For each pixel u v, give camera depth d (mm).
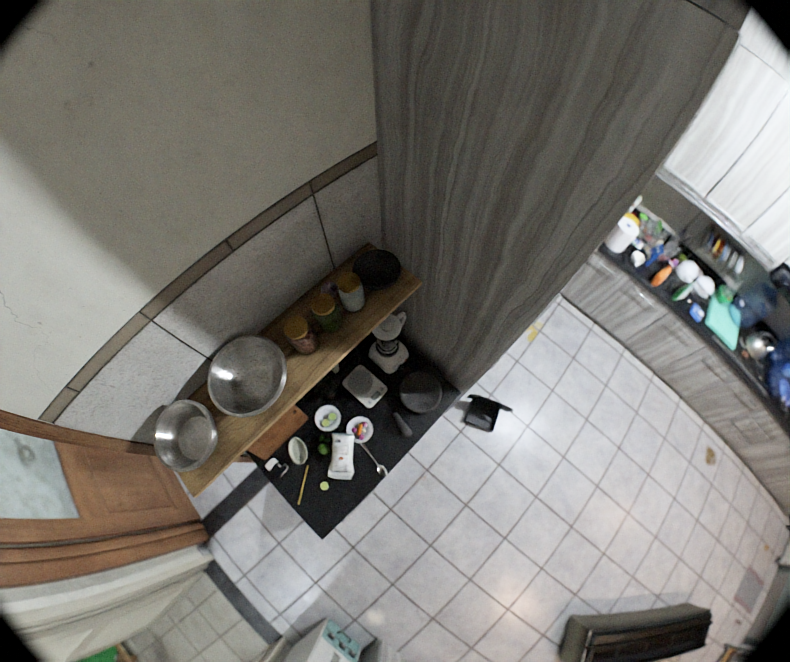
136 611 1131
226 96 415
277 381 846
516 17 325
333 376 1629
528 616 1685
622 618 1475
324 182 738
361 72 570
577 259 583
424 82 529
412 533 1994
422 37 449
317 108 566
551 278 675
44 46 158
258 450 1381
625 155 372
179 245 541
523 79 399
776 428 1514
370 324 948
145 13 230
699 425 2216
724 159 1168
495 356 1139
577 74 336
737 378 1695
